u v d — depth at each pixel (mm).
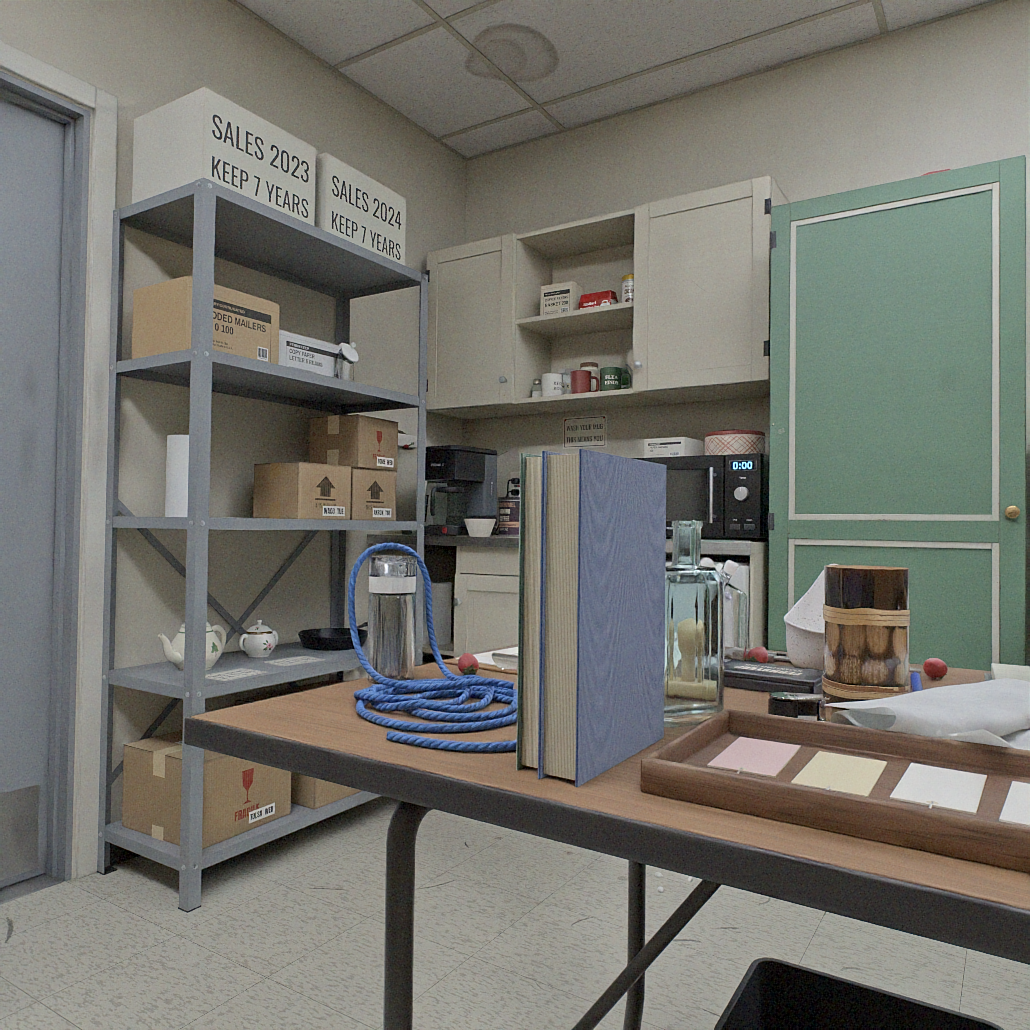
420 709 681
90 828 2105
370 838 2373
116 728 2180
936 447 2067
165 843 2022
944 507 2054
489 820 503
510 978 1647
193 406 1942
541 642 521
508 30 2629
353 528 2384
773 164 2813
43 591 2088
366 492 2579
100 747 2126
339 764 575
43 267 2088
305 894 2009
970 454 2025
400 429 3182
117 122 2182
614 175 3154
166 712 2299
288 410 2693
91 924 1845
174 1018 1500
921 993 1614
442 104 3097
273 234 2318
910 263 2111
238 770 2080
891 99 2609
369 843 2335
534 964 1701
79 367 2094
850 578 729
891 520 2115
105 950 1734
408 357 3223
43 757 2088
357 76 2911
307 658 2373
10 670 2019
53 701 2091
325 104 2837
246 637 2378
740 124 2882
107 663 2117
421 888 2048
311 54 2766
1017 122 2415
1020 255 1971
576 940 1803
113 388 2134
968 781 508
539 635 535
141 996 1568
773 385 2292
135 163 2165
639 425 3069
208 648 2141
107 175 2144
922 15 2524
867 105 2648
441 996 1581
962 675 919
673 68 2832
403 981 658
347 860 2215
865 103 2652
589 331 3139
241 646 2365
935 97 2538
